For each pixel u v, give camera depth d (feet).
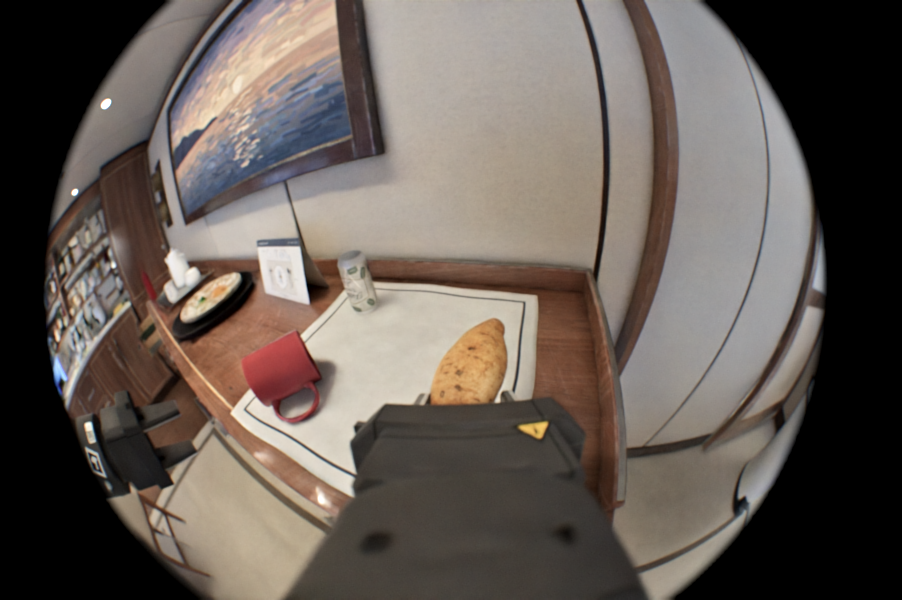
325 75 1.158
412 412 0.389
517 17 0.729
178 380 4.526
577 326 1.198
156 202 3.625
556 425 0.324
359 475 0.228
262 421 0.897
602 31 0.589
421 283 1.770
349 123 1.305
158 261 3.924
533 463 0.229
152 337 2.076
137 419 0.254
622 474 0.437
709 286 1.046
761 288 0.709
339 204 1.760
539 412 0.346
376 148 1.347
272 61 1.121
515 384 0.983
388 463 0.254
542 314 1.326
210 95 1.387
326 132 1.401
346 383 1.097
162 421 0.354
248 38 0.961
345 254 1.459
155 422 0.322
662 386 1.618
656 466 2.031
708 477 1.175
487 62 0.962
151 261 3.673
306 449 0.795
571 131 1.034
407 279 1.843
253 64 1.144
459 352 0.633
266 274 1.911
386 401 0.997
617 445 0.527
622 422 0.581
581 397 0.856
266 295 1.962
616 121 0.894
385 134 1.373
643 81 0.670
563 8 0.586
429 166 1.413
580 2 0.514
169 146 2.002
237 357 1.294
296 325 1.532
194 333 1.485
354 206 1.730
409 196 1.561
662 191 0.874
